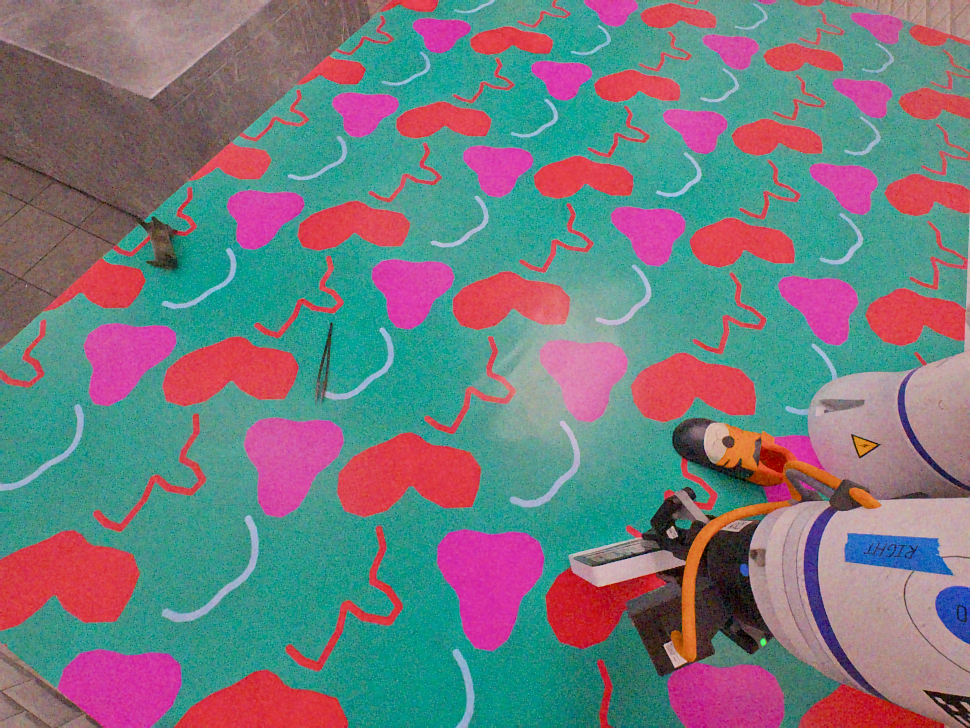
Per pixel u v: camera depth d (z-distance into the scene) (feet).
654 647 0.877
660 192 2.375
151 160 3.391
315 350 1.909
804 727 1.412
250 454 1.713
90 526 1.583
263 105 3.240
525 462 1.740
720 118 2.651
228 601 1.502
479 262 2.137
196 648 1.442
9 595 1.483
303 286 2.043
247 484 1.666
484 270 2.118
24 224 5.605
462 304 2.034
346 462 1.714
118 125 3.092
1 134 4.657
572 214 2.286
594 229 2.250
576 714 1.407
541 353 1.943
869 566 0.607
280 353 1.897
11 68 3.055
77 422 1.739
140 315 1.949
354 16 3.722
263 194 2.267
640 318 2.038
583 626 1.511
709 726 1.405
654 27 3.027
